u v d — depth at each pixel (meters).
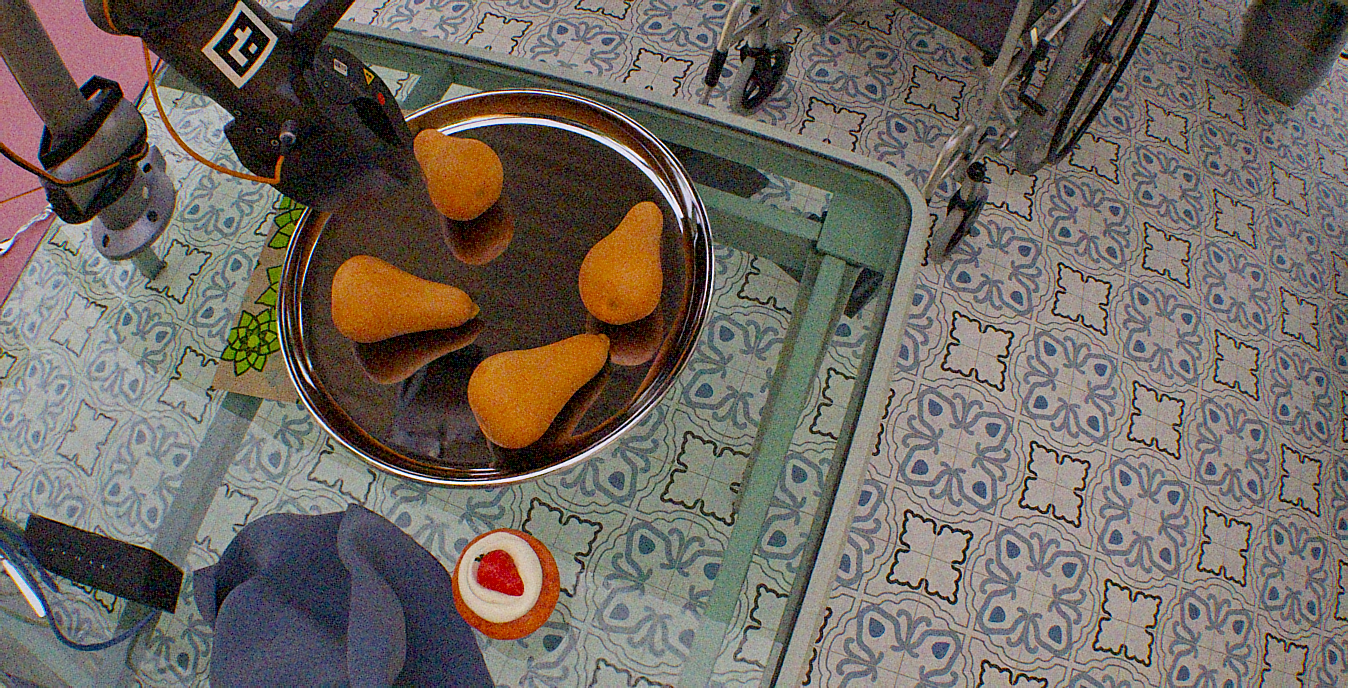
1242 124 1.895
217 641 0.556
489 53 0.869
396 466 0.652
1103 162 1.812
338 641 0.580
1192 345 1.611
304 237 0.752
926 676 1.352
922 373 1.584
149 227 0.770
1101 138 1.843
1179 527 1.446
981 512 1.470
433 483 0.646
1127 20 1.676
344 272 0.674
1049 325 1.628
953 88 1.893
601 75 1.898
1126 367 1.589
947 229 1.554
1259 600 1.375
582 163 0.802
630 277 0.674
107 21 0.422
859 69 1.911
